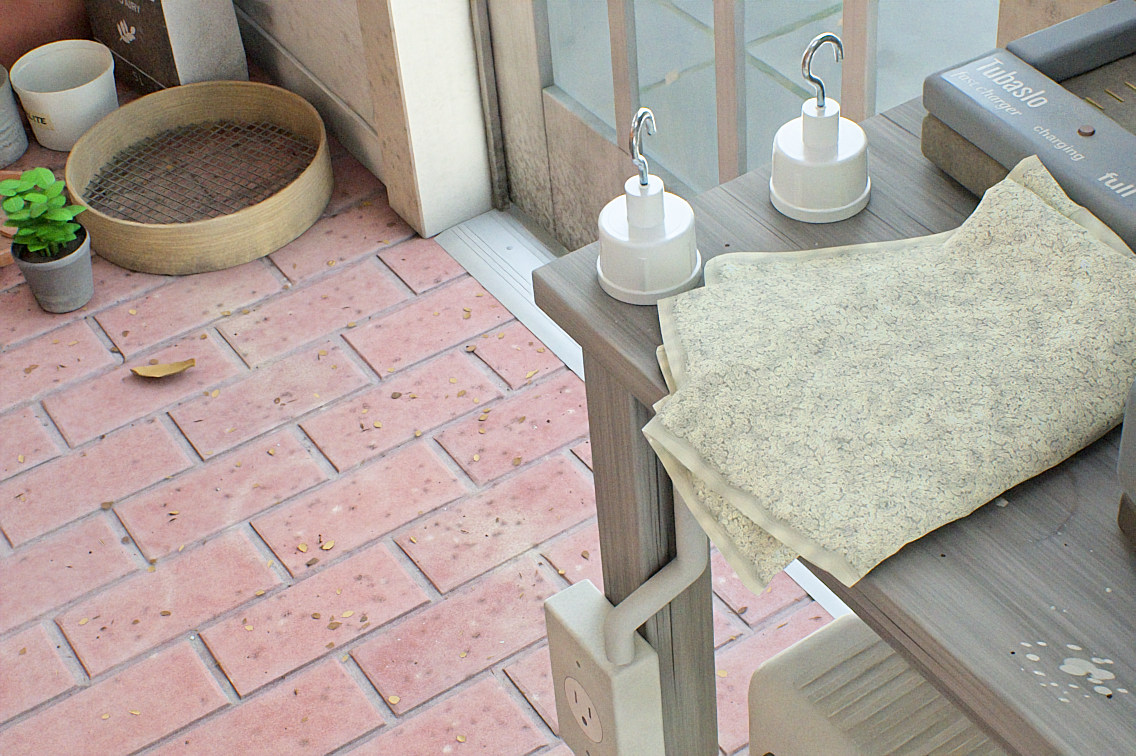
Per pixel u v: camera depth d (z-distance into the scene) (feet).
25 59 8.220
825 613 5.857
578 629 3.335
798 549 2.403
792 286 2.756
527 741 5.565
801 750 2.986
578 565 6.092
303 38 8.000
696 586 3.314
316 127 7.878
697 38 5.943
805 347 2.562
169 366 6.996
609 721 3.346
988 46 4.747
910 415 2.475
